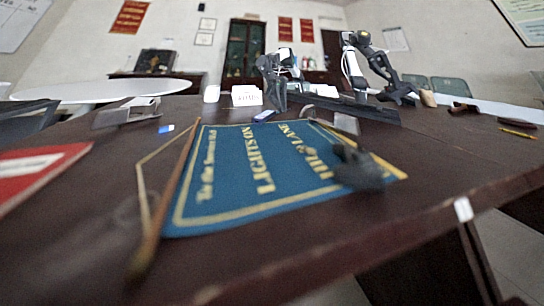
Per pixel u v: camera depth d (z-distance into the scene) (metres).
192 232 0.222
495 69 2.049
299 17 4.275
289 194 0.295
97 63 2.543
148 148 0.427
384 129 0.612
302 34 4.070
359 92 0.826
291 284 0.189
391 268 0.576
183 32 3.158
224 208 0.262
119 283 0.172
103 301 0.159
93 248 0.203
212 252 0.203
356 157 0.352
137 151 0.412
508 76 1.949
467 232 0.459
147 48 2.852
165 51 2.647
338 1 4.662
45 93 0.993
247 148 0.443
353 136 0.543
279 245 0.214
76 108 2.262
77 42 2.573
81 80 2.400
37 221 0.232
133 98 0.921
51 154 0.357
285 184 0.319
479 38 2.219
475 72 2.206
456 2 2.504
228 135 0.514
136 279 0.169
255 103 0.885
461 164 0.409
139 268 0.173
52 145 0.424
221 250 0.206
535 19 1.832
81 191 0.286
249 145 0.459
